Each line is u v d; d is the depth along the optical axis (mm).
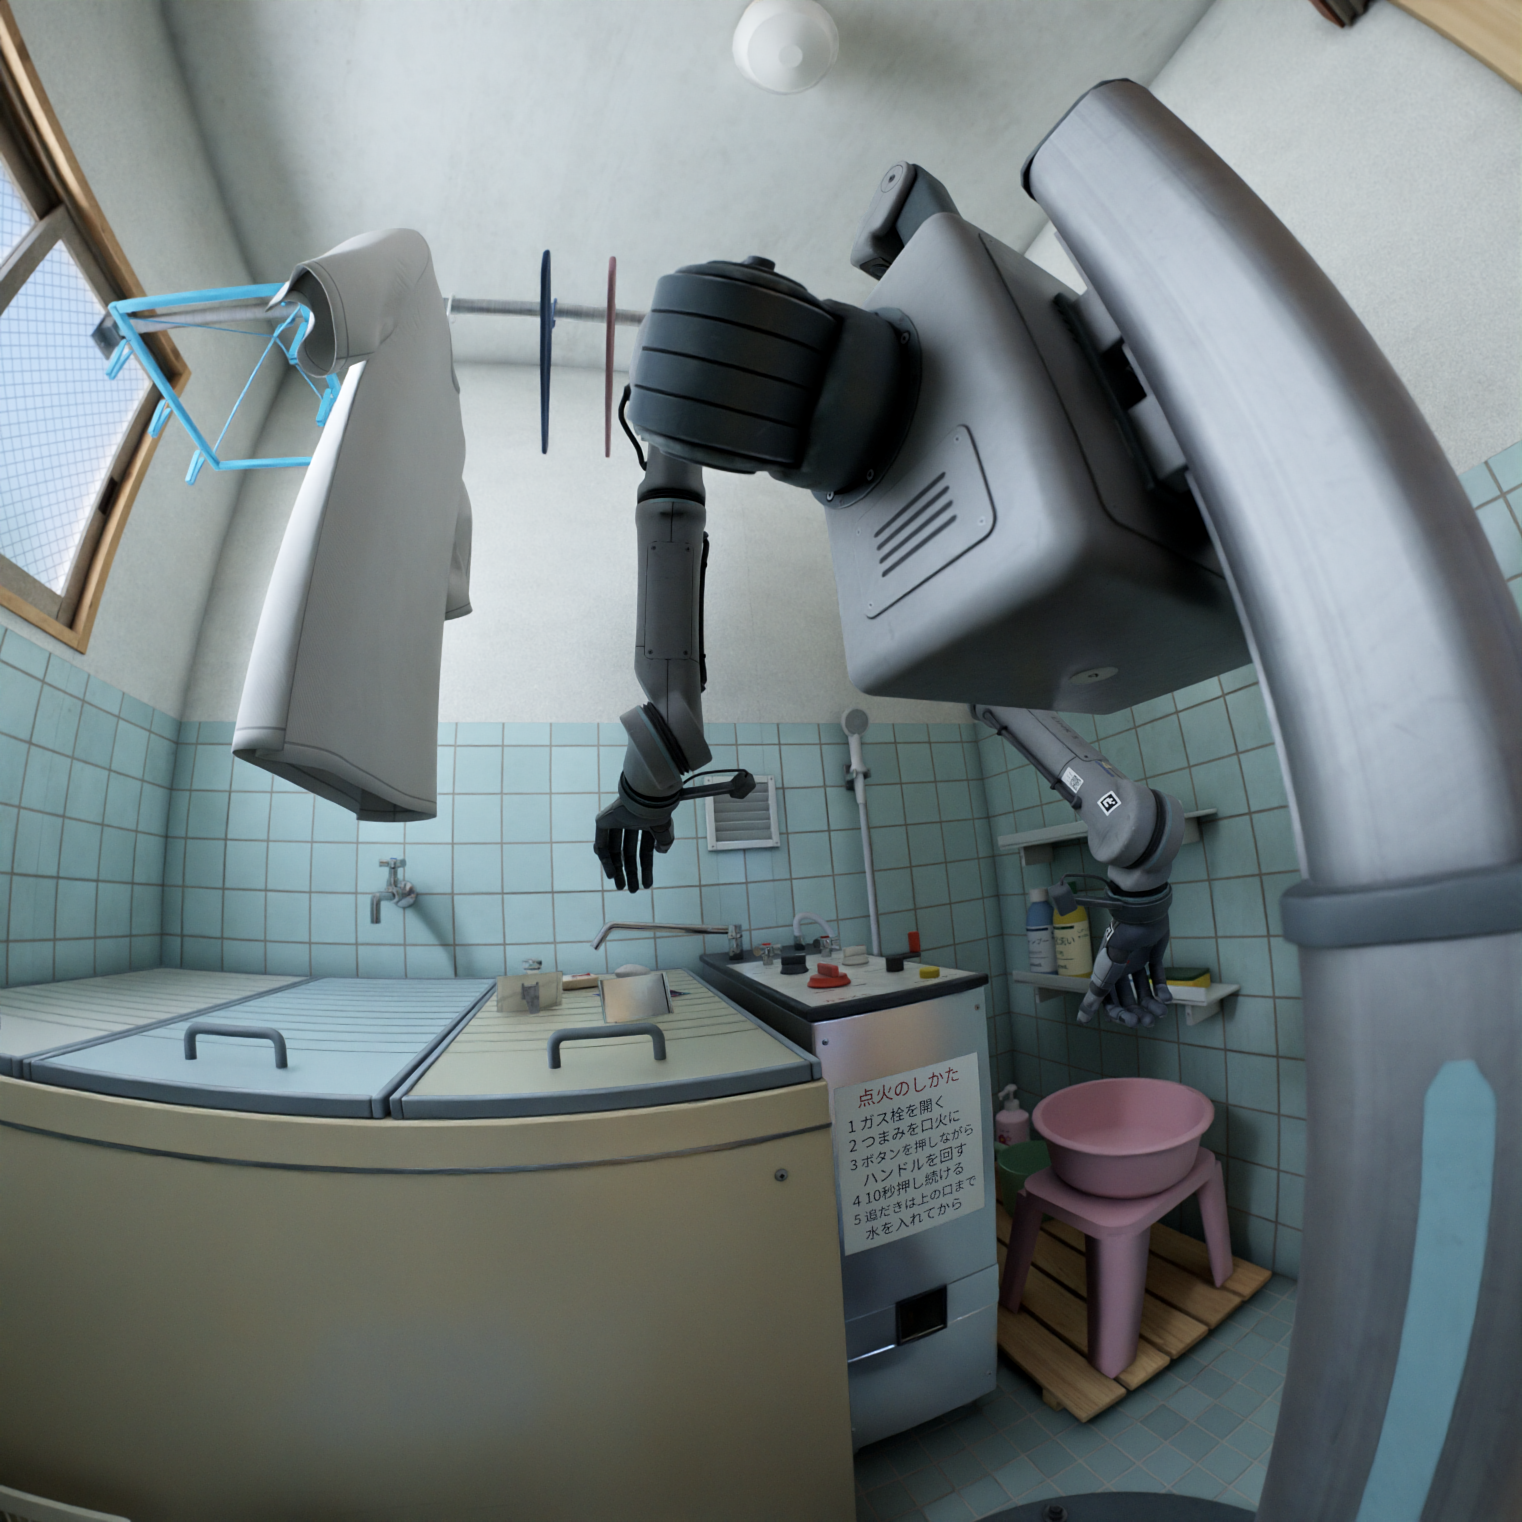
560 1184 375
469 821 1091
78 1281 207
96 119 368
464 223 991
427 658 724
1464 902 90
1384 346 493
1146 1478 307
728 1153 419
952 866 1369
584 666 1249
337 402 451
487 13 586
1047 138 217
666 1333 353
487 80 705
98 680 692
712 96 808
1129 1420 398
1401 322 460
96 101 351
